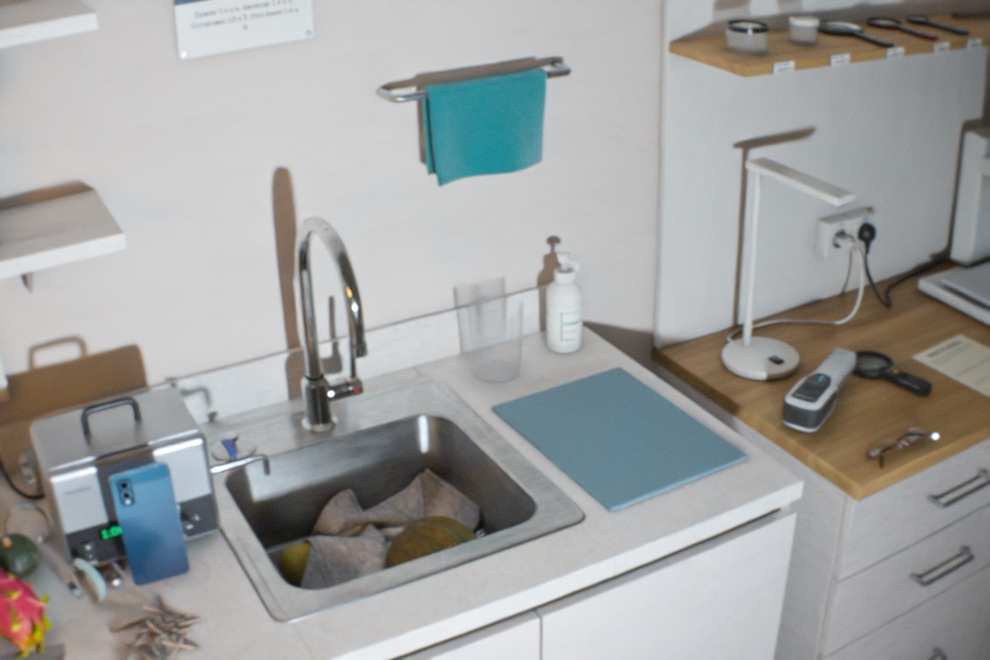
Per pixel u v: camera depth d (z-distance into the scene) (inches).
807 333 86.26
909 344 84.06
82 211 57.88
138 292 64.65
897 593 76.08
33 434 56.29
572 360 75.23
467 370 74.43
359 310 57.88
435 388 72.24
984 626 85.99
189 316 66.79
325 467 67.50
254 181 65.63
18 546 54.56
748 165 76.89
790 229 86.81
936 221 95.56
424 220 72.09
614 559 56.66
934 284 90.86
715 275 84.69
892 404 76.26
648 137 78.03
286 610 53.25
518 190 74.60
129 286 64.24
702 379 80.53
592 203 77.85
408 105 68.53
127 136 60.90
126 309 64.66
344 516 65.80
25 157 58.45
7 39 48.36
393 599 54.09
